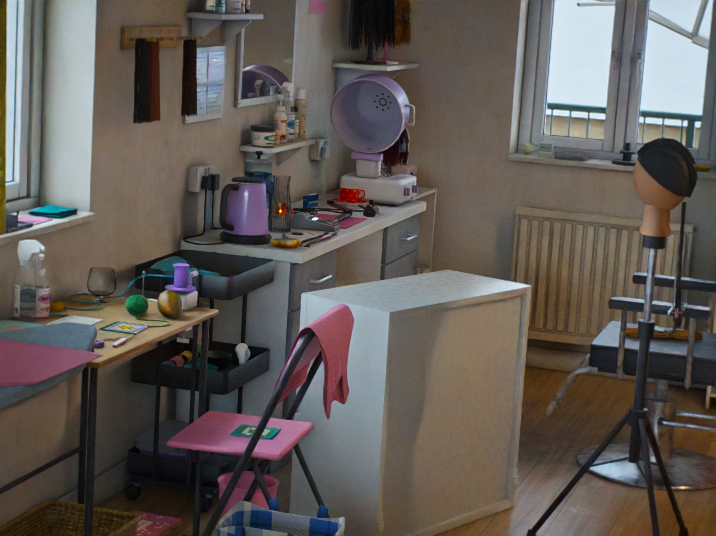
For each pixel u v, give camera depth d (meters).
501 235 7.740
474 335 5.369
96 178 5.178
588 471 6.134
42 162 5.178
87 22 5.063
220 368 5.647
